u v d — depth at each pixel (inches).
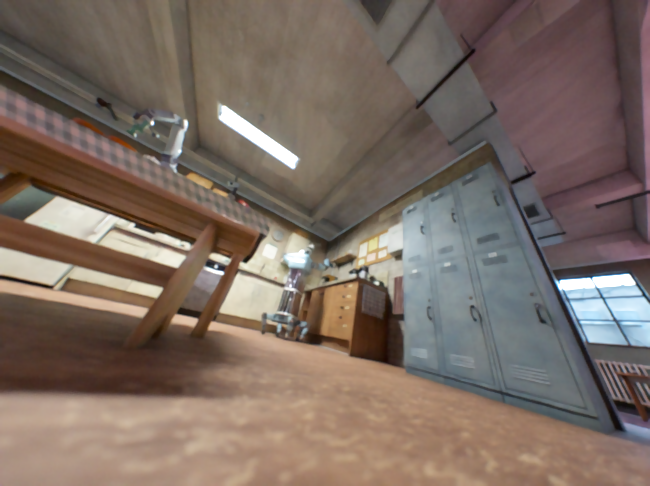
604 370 121.78
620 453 18.03
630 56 64.10
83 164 18.86
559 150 100.64
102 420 6.78
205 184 129.48
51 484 4.32
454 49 61.78
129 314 44.39
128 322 31.55
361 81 91.19
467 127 80.93
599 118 85.97
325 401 14.12
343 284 94.05
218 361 18.93
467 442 12.31
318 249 184.14
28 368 9.27
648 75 63.55
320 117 109.95
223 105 94.65
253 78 99.08
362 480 6.68
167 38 82.15
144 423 7.12
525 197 105.89
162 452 5.94
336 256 164.23
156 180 33.18
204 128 132.16
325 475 6.52
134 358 14.21
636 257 128.47
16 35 103.26
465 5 66.32
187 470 5.49
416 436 11.46
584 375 32.08
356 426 10.99
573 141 95.80
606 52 69.28
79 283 78.04
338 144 122.82
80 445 5.53
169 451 6.05
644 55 60.11
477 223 54.30
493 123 77.79
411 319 59.20
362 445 9.03
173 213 24.88
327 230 193.35
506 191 58.23
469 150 87.88
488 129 80.05
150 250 92.88
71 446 5.43
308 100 103.21
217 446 6.76
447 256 57.88
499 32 63.64
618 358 119.50
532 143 100.23
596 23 64.34
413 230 75.01
